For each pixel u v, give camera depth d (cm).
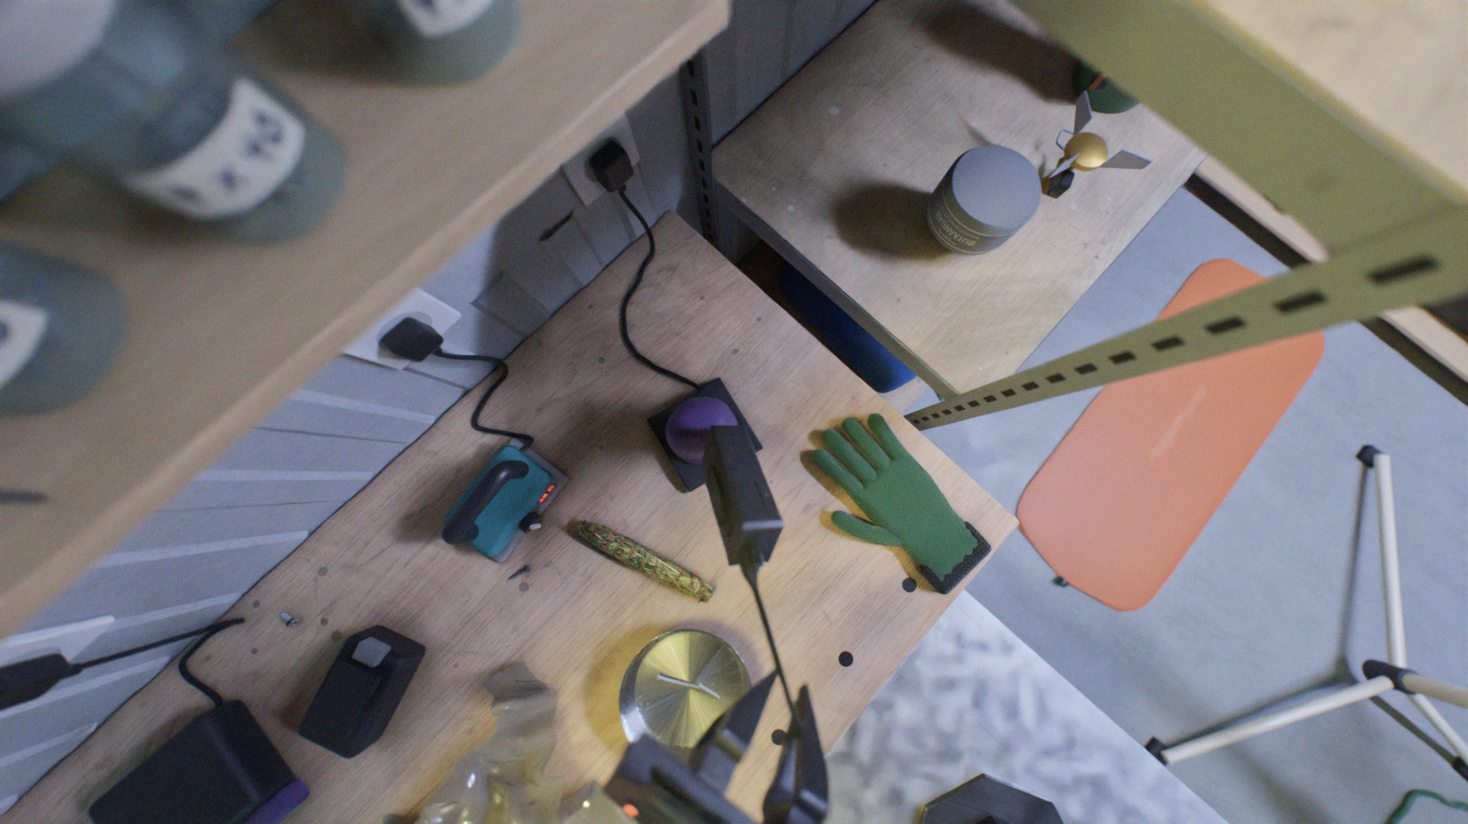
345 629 58.0
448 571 59.4
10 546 19.8
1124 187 65.1
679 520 61.1
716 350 64.9
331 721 50.8
